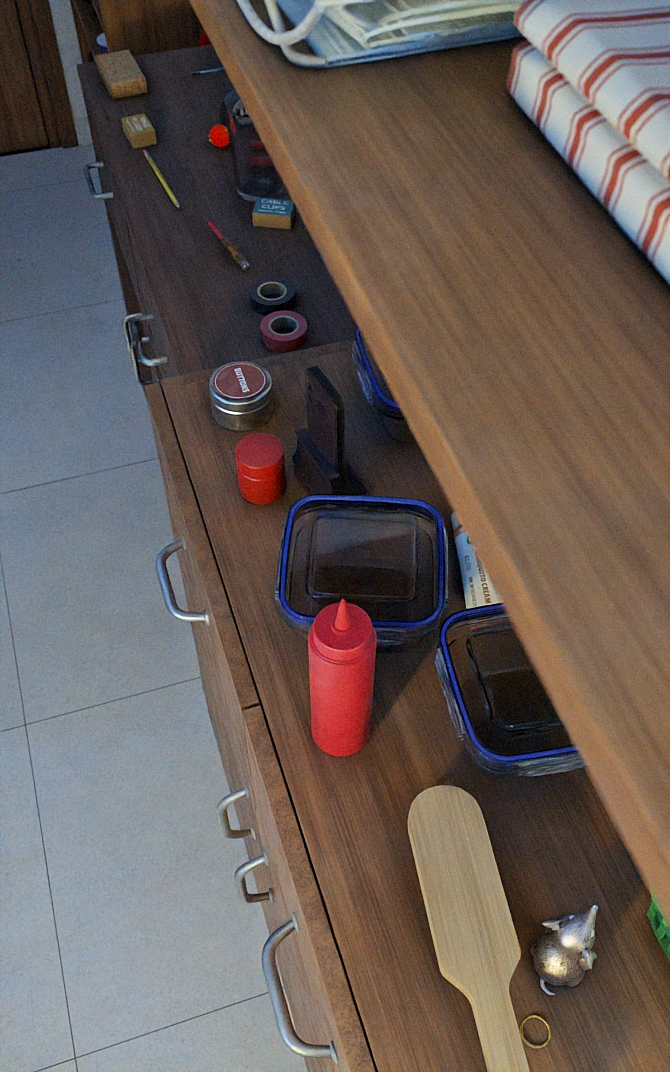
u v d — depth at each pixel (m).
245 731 0.930
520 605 0.261
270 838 0.960
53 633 2.009
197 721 1.890
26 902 1.678
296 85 0.415
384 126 0.395
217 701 1.343
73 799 1.791
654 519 0.272
